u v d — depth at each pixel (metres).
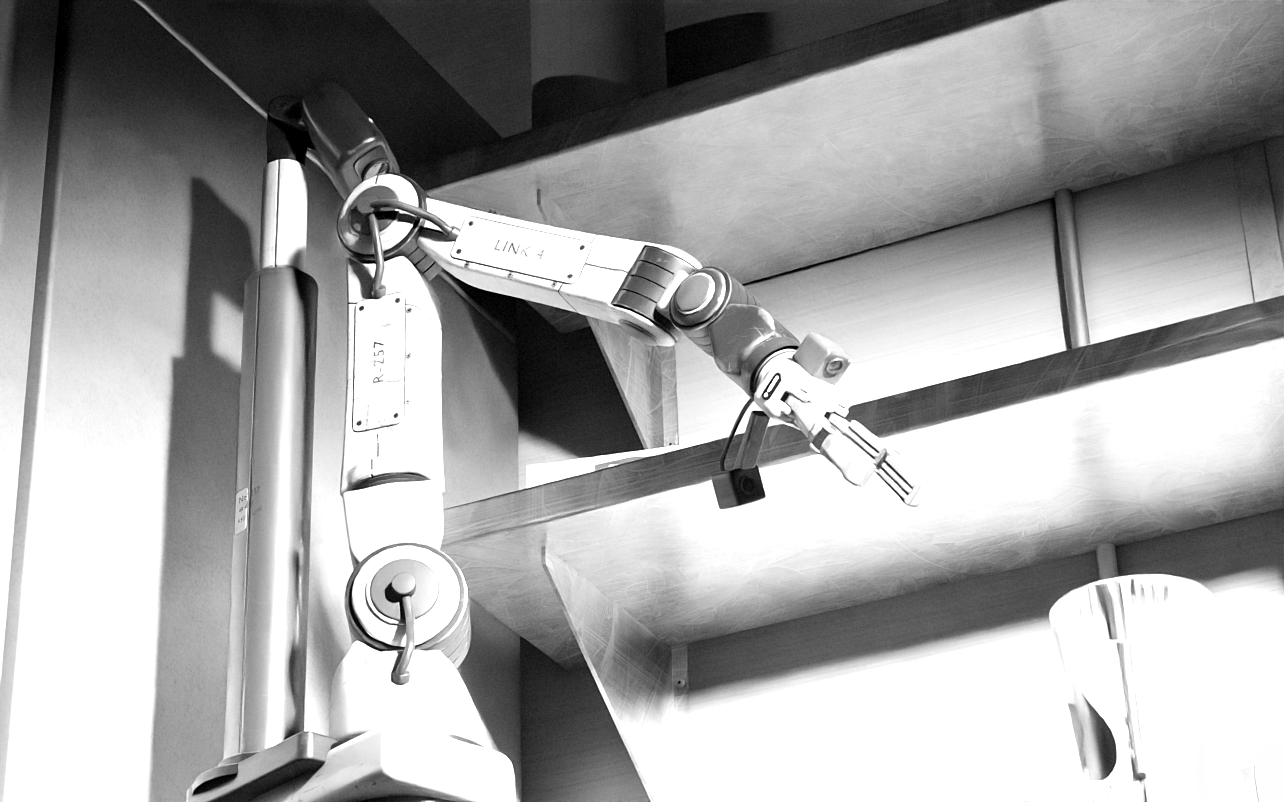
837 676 2.375
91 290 2.032
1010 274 2.468
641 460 2.220
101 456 1.992
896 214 2.491
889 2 2.657
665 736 2.398
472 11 2.896
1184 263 2.394
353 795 1.761
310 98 2.085
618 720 2.321
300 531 1.941
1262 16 2.251
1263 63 2.307
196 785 1.846
